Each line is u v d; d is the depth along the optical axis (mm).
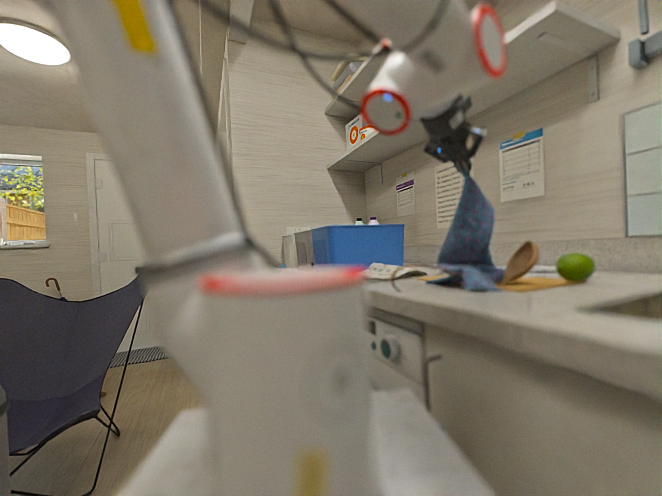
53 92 2319
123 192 267
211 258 264
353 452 178
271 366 160
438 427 368
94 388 1349
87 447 1584
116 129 246
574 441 341
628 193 736
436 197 1345
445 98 403
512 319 366
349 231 1071
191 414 425
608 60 767
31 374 1465
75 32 234
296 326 161
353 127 1762
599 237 801
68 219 3005
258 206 1661
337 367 171
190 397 2085
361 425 185
